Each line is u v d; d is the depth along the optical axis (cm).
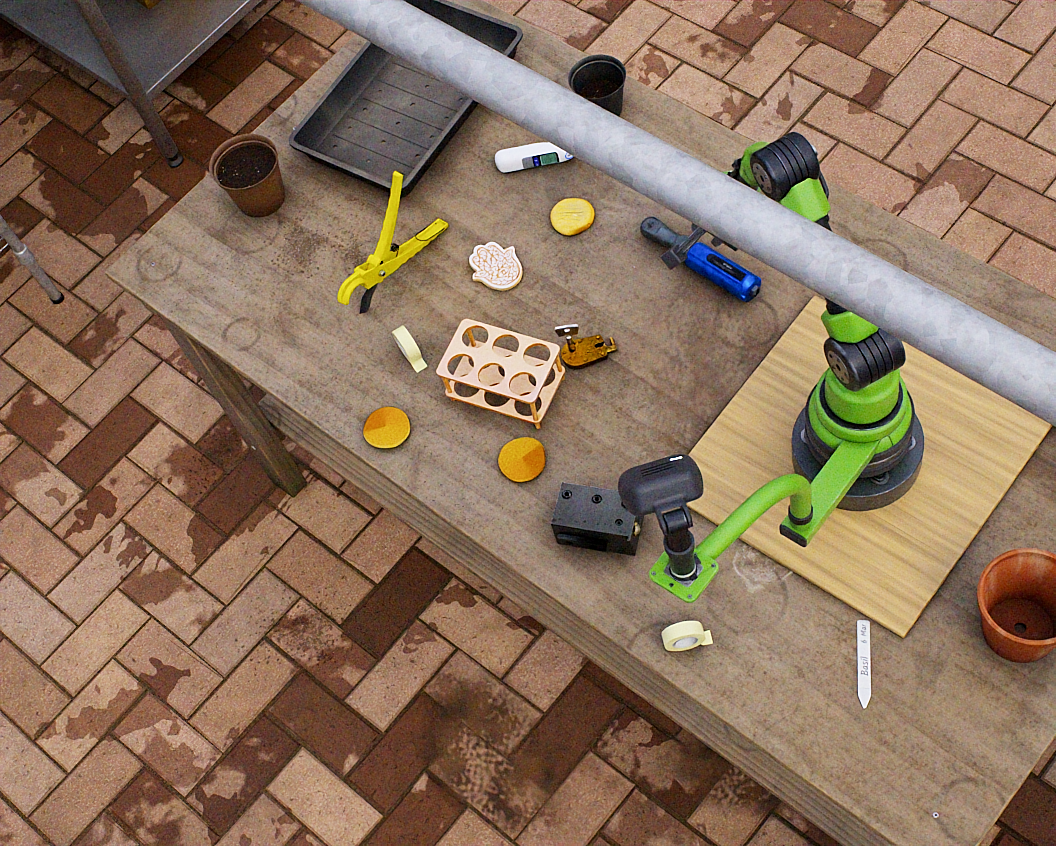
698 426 218.5
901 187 330.2
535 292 234.0
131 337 342.2
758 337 224.2
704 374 222.5
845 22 355.0
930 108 339.4
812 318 223.0
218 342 238.4
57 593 312.7
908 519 205.5
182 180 362.0
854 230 230.8
